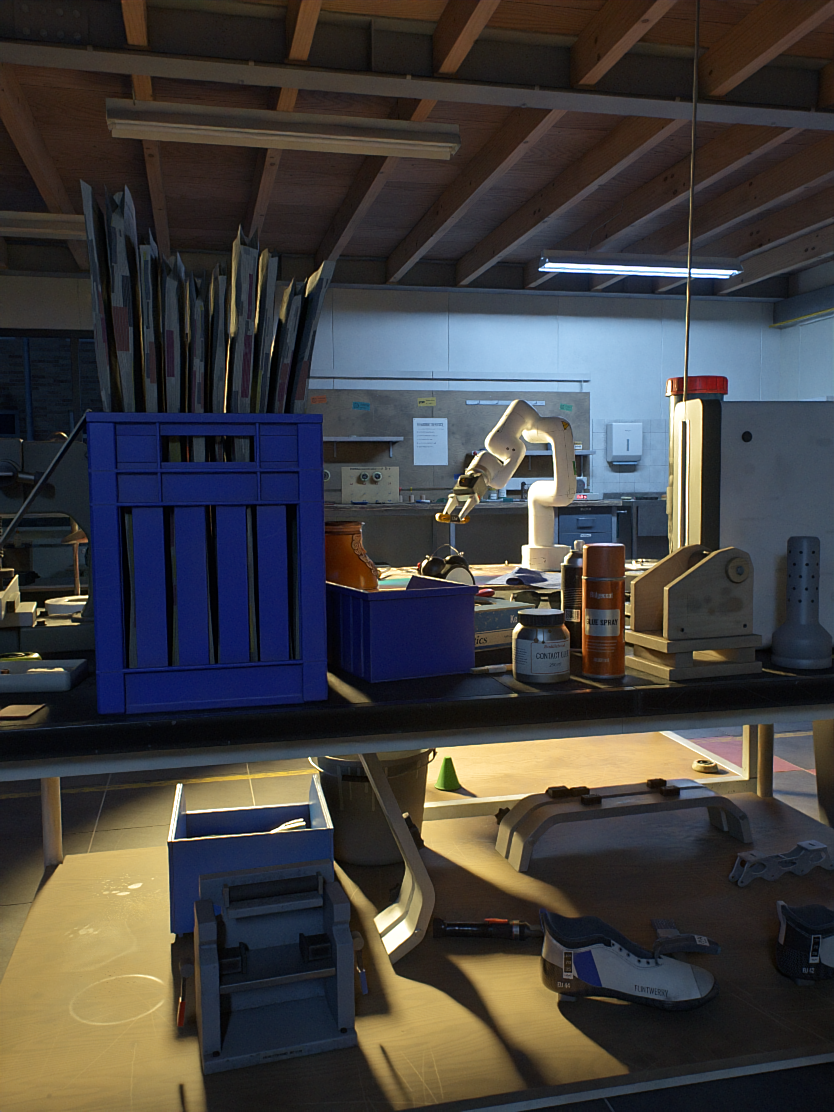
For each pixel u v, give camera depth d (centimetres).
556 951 165.4
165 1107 141.3
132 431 122.7
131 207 132.9
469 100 416.3
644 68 424.6
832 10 348.8
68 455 174.8
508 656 163.9
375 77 391.8
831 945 170.5
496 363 848.5
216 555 130.6
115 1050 155.6
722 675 145.8
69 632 171.9
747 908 203.9
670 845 239.0
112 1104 142.2
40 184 537.4
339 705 129.4
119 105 419.1
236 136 436.6
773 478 162.3
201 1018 150.0
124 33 376.0
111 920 201.5
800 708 149.4
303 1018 160.2
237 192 619.4
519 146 483.2
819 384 855.2
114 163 562.6
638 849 236.6
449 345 837.7
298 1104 141.5
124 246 124.4
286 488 127.7
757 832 247.4
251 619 129.0
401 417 830.6
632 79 423.8
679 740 330.6
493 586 264.9
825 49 425.0
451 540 783.0
